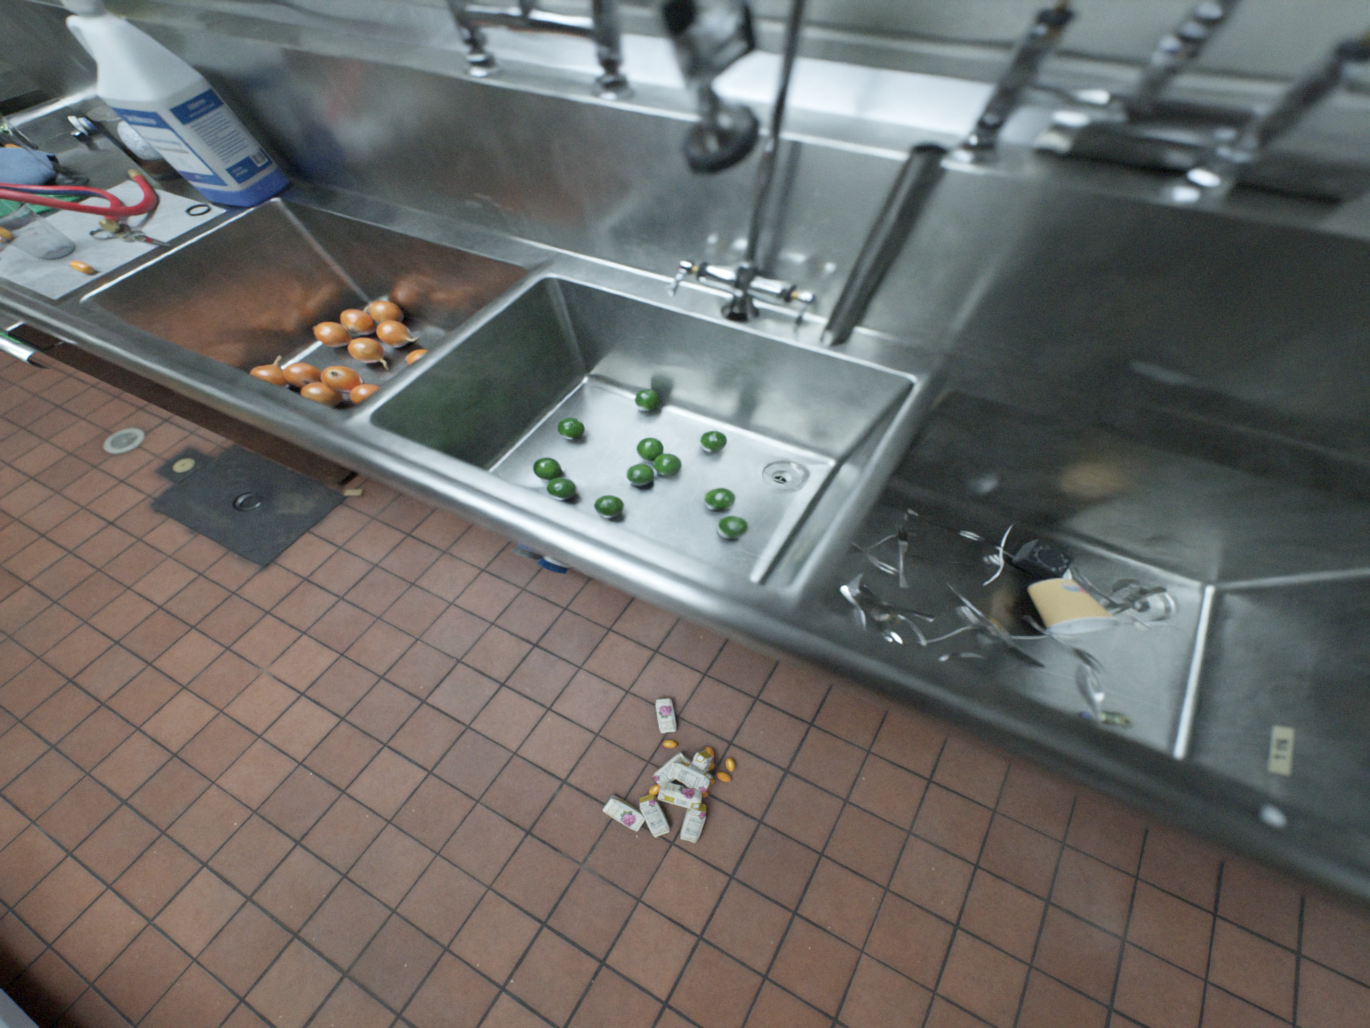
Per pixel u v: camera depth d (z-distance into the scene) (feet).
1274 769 1.817
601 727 3.930
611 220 2.217
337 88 2.189
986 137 1.386
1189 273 1.437
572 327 2.846
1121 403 1.928
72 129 3.461
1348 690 1.768
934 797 3.617
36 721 4.099
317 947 3.307
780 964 3.186
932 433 2.326
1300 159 1.230
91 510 5.142
